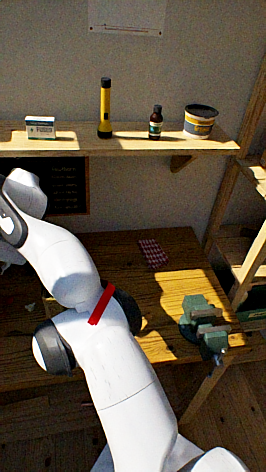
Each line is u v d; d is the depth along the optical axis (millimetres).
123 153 842
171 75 911
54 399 1438
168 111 987
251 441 1539
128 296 592
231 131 1081
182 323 968
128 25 803
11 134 842
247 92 992
